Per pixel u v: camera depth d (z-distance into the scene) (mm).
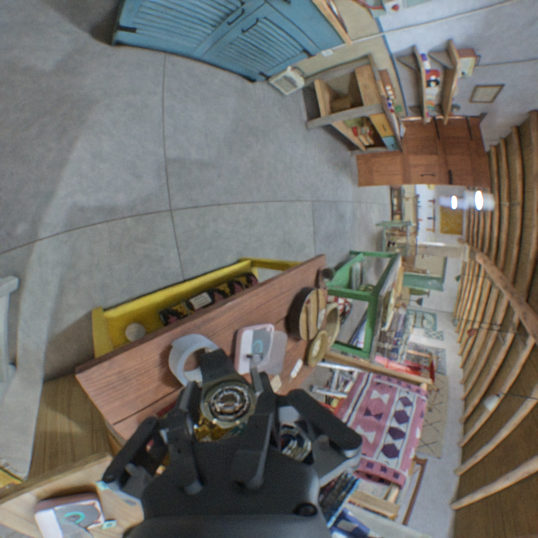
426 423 2325
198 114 816
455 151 1608
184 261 905
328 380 2720
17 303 348
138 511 217
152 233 770
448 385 2895
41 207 400
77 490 132
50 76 242
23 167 302
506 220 1725
